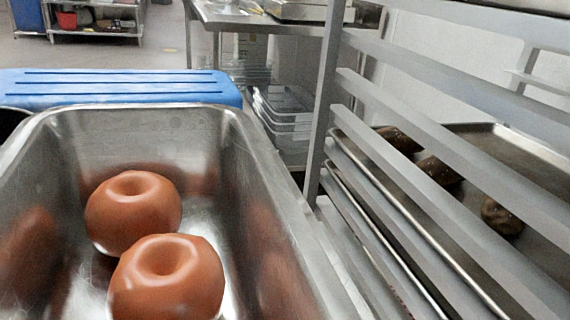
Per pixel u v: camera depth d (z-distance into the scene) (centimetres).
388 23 164.2
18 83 47.7
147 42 511.8
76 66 384.9
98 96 46.4
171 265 24.0
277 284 21.1
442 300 53.4
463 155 43.1
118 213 27.5
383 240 60.9
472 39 120.6
